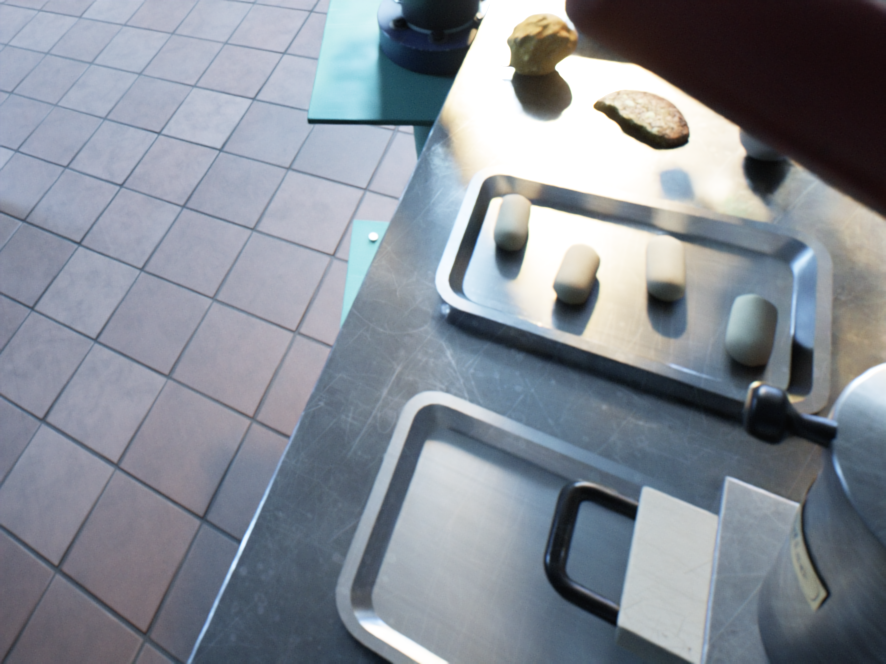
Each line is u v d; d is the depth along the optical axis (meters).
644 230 0.699
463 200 0.784
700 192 0.714
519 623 0.521
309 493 0.624
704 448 0.567
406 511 0.590
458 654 0.519
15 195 2.248
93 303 1.882
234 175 2.053
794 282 0.629
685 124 0.762
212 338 1.716
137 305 1.839
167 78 2.438
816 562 0.318
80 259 1.998
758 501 0.429
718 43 0.128
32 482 1.594
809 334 0.587
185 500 1.477
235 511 1.436
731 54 0.128
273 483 0.638
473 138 0.838
